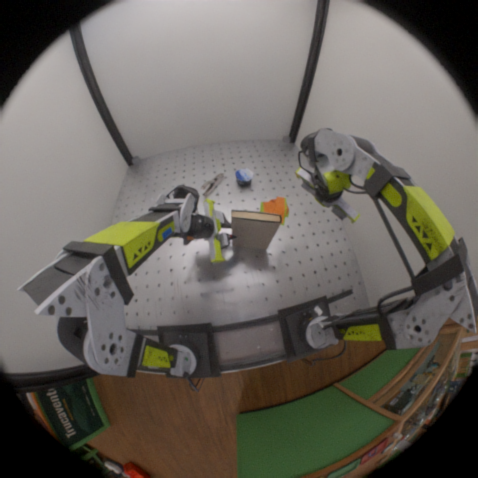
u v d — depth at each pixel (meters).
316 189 0.288
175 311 0.473
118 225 0.170
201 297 0.485
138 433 0.527
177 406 0.800
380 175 0.113
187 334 0.399
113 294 0.102
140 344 0.134
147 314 0.451
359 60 0.172
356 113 0.339
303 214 0.620
